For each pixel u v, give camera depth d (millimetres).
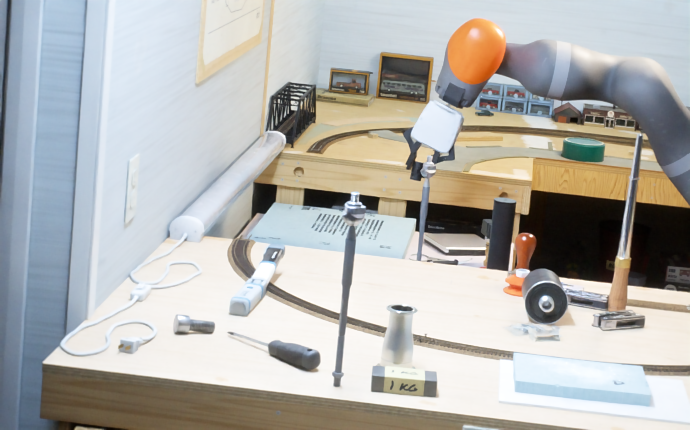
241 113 4168
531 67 3974
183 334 2792
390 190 4463
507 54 4058
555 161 4758
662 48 5519
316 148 4530
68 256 2803
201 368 2628
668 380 2803
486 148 4830
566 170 4760
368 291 3178
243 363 2674
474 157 4668
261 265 3124
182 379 2566
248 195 4429
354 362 2738
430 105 3998
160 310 2914
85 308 2811
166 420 2578
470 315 3087
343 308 2583
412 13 5554
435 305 3129
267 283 3082
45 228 2797
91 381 2575
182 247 3359
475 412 2556
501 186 4440
